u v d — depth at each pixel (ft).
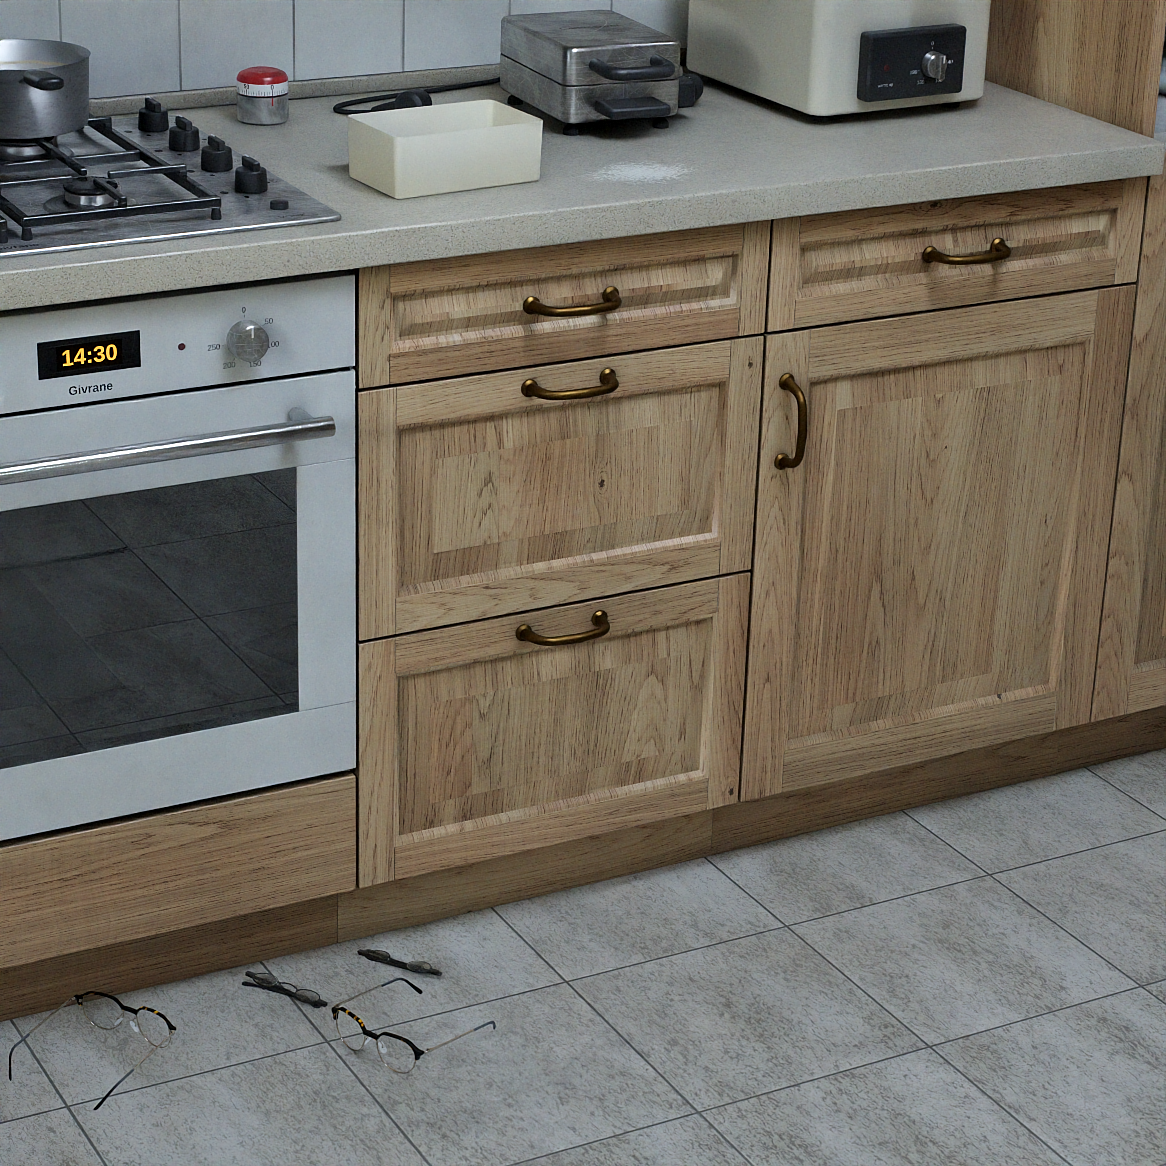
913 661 11.608
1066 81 11.662
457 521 10.288
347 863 10.589
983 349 11.193
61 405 9.359
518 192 10.129
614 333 10.322
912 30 11.210
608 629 10.642
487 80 11.758
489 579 10.447
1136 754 12.722
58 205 9.668
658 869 11.586
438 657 10.457
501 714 10.693
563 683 10.782
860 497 11.162
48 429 9.365
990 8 11.479
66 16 10.838
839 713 11.526
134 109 11.090
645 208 10.097
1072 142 11.116
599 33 11.059
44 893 10.000
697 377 10.571
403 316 9.893
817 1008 10.598
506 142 10.137
